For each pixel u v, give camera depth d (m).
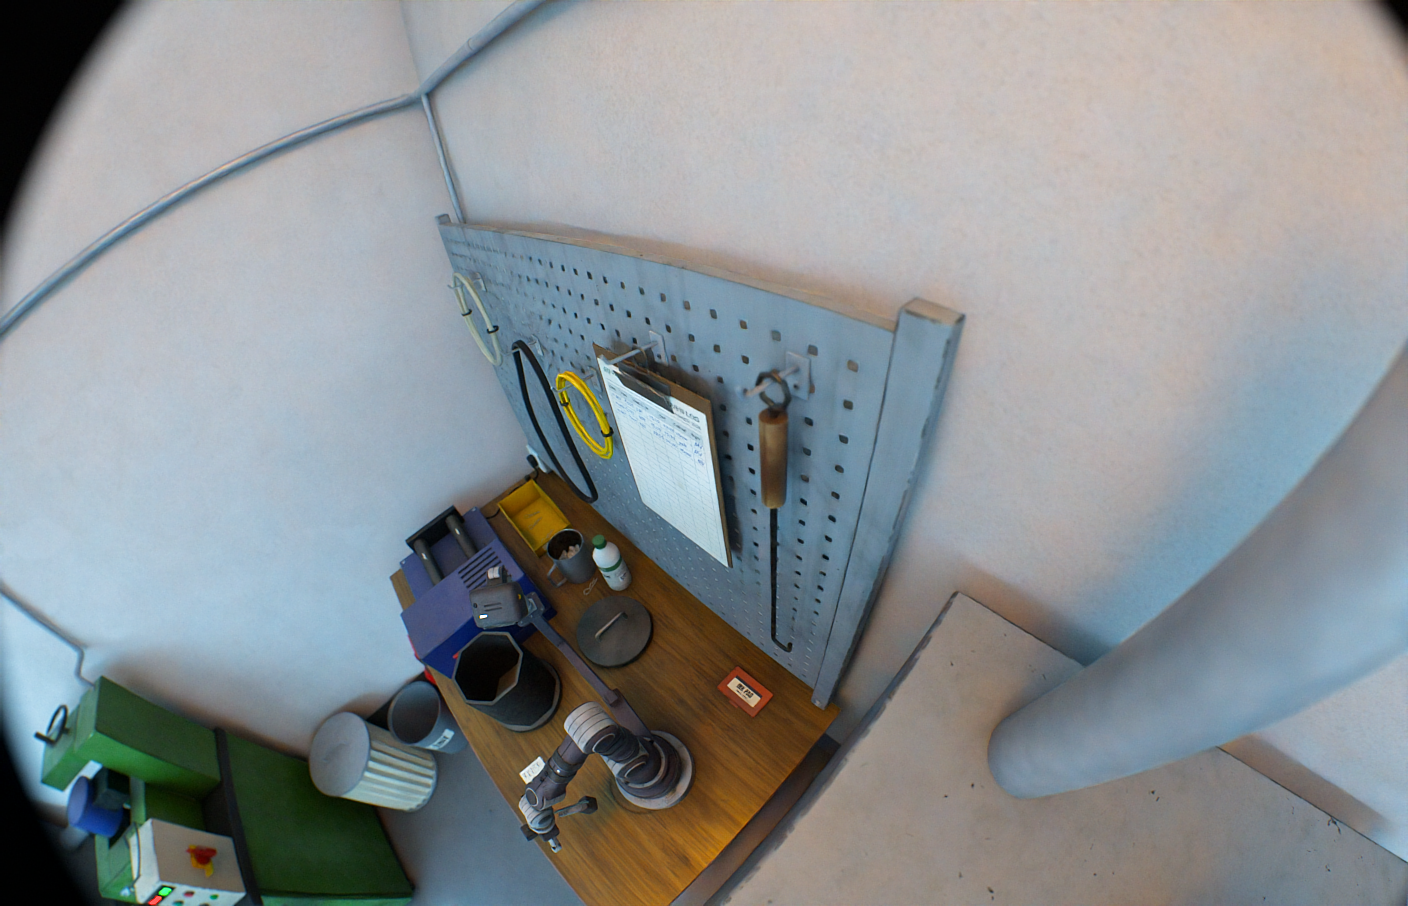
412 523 1.234
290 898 0.550
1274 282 0.146
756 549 0.638
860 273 0.357
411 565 1.161
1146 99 0.144
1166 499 0.269
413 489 1.194
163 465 0.544
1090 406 0.282
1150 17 0.112
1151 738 0.153
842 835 0.281
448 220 0.841
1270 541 0.104
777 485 0.419
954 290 0.309
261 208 0.543
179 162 0.346
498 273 0.724
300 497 0.893
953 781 0.301
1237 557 0.123
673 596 1.145
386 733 1.258
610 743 0.512
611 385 0.571
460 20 0.445
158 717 0.521
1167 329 0.212
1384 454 0.057
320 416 0.871
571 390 0.791
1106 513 0.316
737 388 0.316
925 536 0.497
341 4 0.418
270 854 0.601
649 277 0.429
